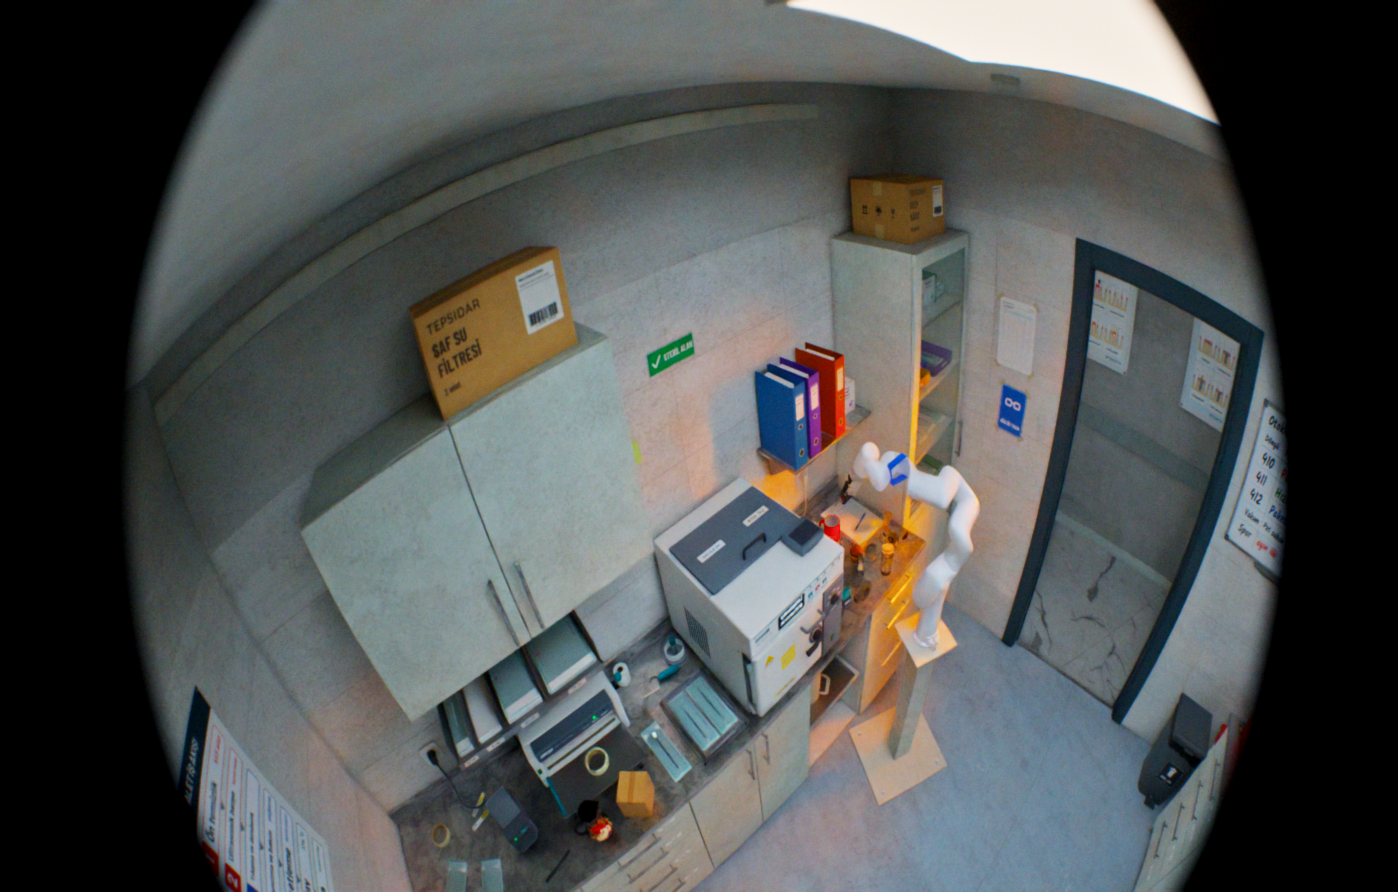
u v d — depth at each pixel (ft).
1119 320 7.153
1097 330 7.777
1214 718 3.675
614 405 3.986
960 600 9.275
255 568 2.920
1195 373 5.580
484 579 3.640
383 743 4.293
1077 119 3.979
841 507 7.925
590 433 3.917
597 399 3.867
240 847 1.414
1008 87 3.103
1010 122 4.941
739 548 5.558
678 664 6.237
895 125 6.647
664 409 5.636
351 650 3.841
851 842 6.477
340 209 2.792
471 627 3.666
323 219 2.709
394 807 4.539
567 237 4.278
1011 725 7.048
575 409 3.765
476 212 3.640
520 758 5.406
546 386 3.547
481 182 3.508
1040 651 7.931
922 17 1.319
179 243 0.726
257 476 2.811
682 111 4.551
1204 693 3.951
